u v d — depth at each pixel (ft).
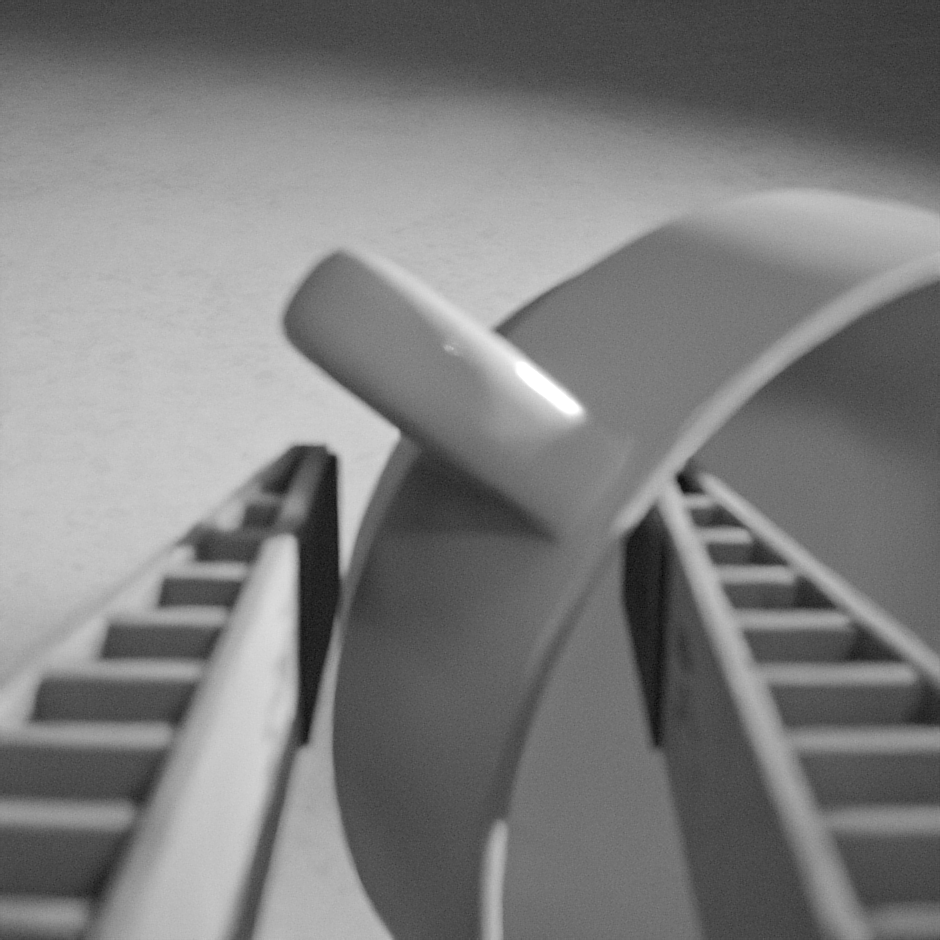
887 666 0.362
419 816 0.512
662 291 0.526
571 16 2.274
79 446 1.302
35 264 1.571
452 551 0.514
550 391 0.463
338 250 0.473
